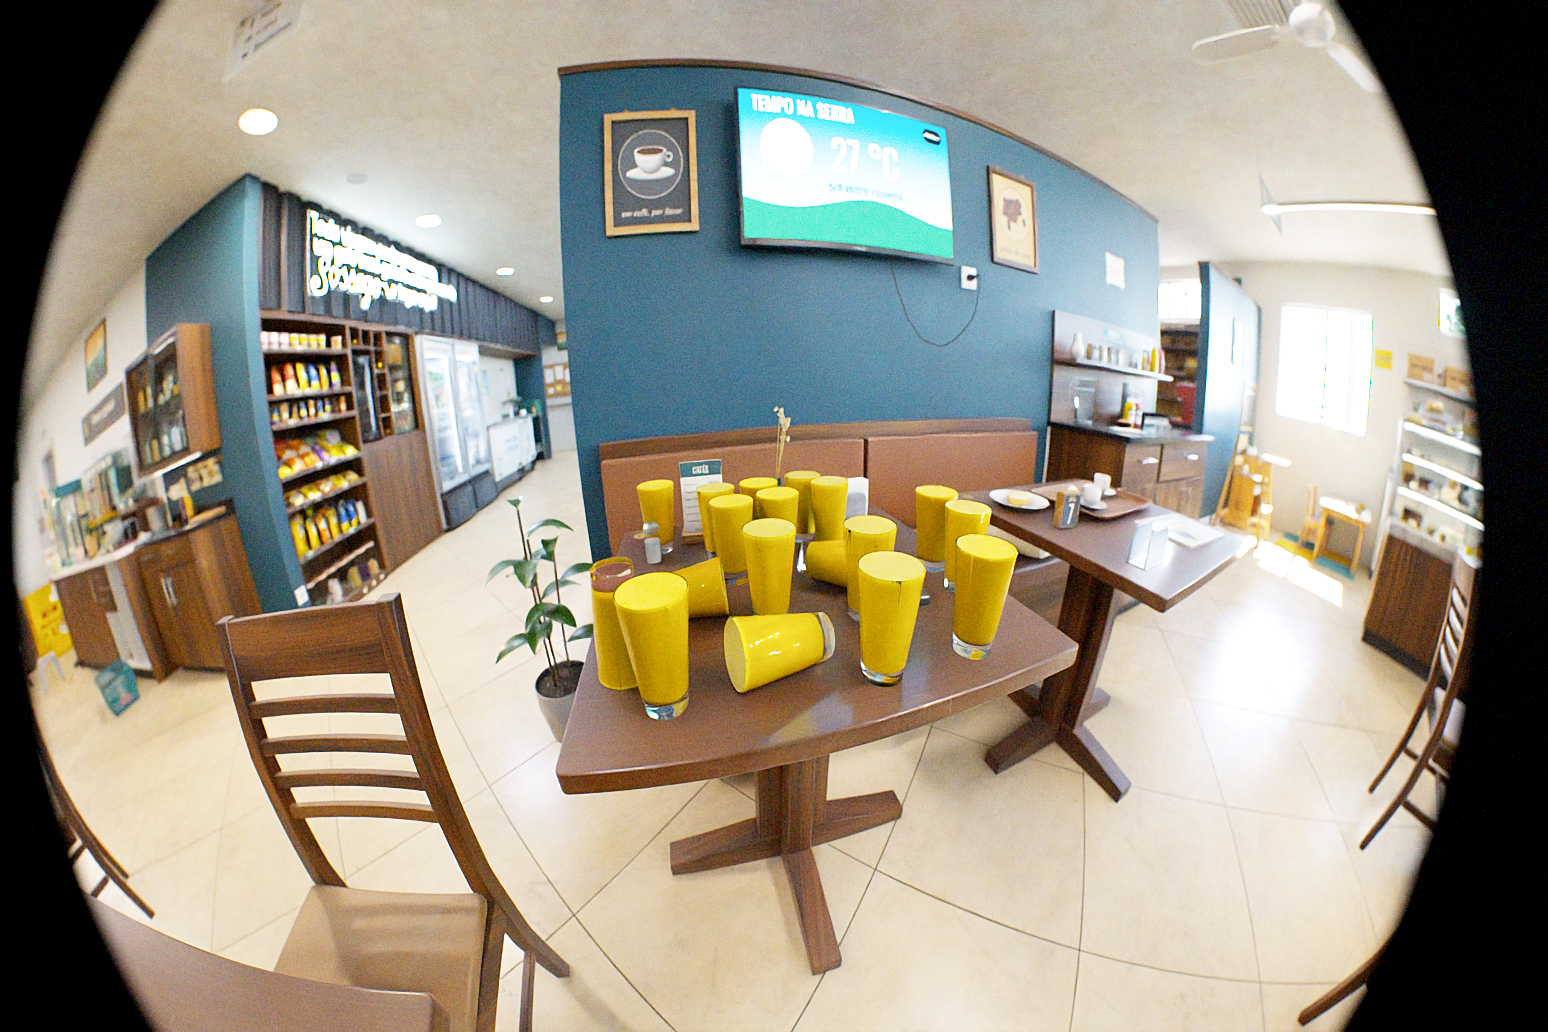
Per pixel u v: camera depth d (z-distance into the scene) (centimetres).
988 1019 53.0
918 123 129.4
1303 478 209.3
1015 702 140.4
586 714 47.9
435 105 144.8
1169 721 108.8
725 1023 61.6
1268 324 227.2
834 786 120.4
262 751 35.2
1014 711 137.2
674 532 109.6
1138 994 42.4
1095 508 102.8
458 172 217.8
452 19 97.0
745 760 42.7
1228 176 138.7
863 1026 58.5
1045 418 186.4
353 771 42.9
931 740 132.4
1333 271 126.8
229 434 135.5
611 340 138.0
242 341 126.6
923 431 166.9
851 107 123.9
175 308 97.6
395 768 115.7
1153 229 173.6
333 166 145.4
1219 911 45.7
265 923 46.3
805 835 90.9
